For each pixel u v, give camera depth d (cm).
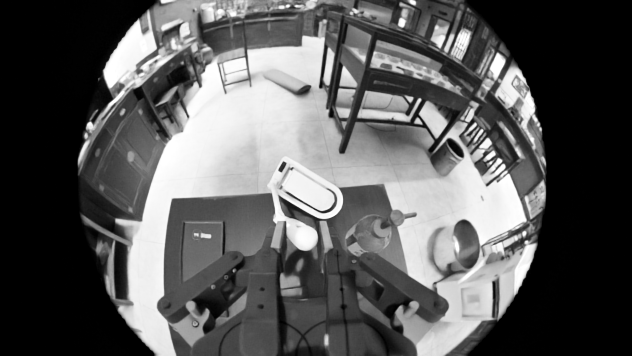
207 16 195.4
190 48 144.8
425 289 5.5
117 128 64.2
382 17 353.5
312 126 165.4
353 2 315.5
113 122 58.0
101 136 46.6
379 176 140.4
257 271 7.2
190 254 28.9
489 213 127.1
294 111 176.6
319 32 376.1
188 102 185.5
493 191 146.7
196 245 30.3
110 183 59.6
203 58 242.3
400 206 126.6
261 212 36.9
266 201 38.4
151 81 92.7
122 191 73.5
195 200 36.4
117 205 66.0
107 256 48.3
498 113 179.9
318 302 5.8
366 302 27.7
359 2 308.4
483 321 54.6
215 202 36.9
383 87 92.9
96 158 43.4
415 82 87.4
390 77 86.0
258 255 8.4
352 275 6.6
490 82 282.2
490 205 133.5
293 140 153.6
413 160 154.9
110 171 59.8
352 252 32.1
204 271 6.4
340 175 137.6
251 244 32.9
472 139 173.7
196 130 155.1
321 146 152.2
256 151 144.1
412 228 116.8
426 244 109.7
